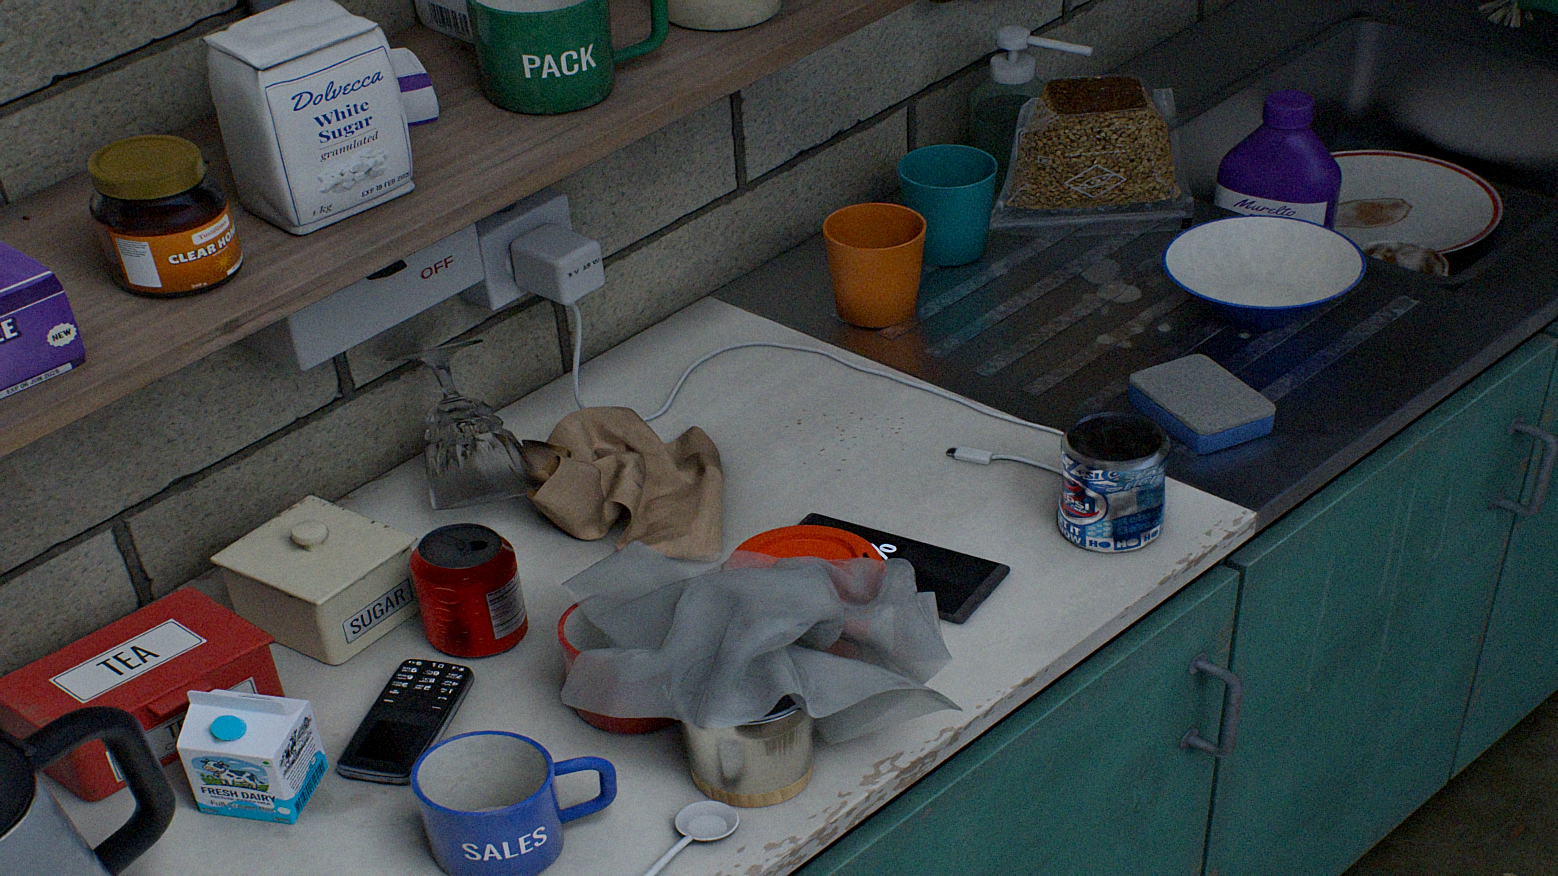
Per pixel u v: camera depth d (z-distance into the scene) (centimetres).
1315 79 253.7
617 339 215.0
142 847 163.9
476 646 183.1
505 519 197.2
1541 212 253.2
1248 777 227.2
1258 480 198.0
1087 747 197.4
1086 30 241.2
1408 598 231.8
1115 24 244.3
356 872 169.0
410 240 158.7
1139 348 212.0
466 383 204.0
